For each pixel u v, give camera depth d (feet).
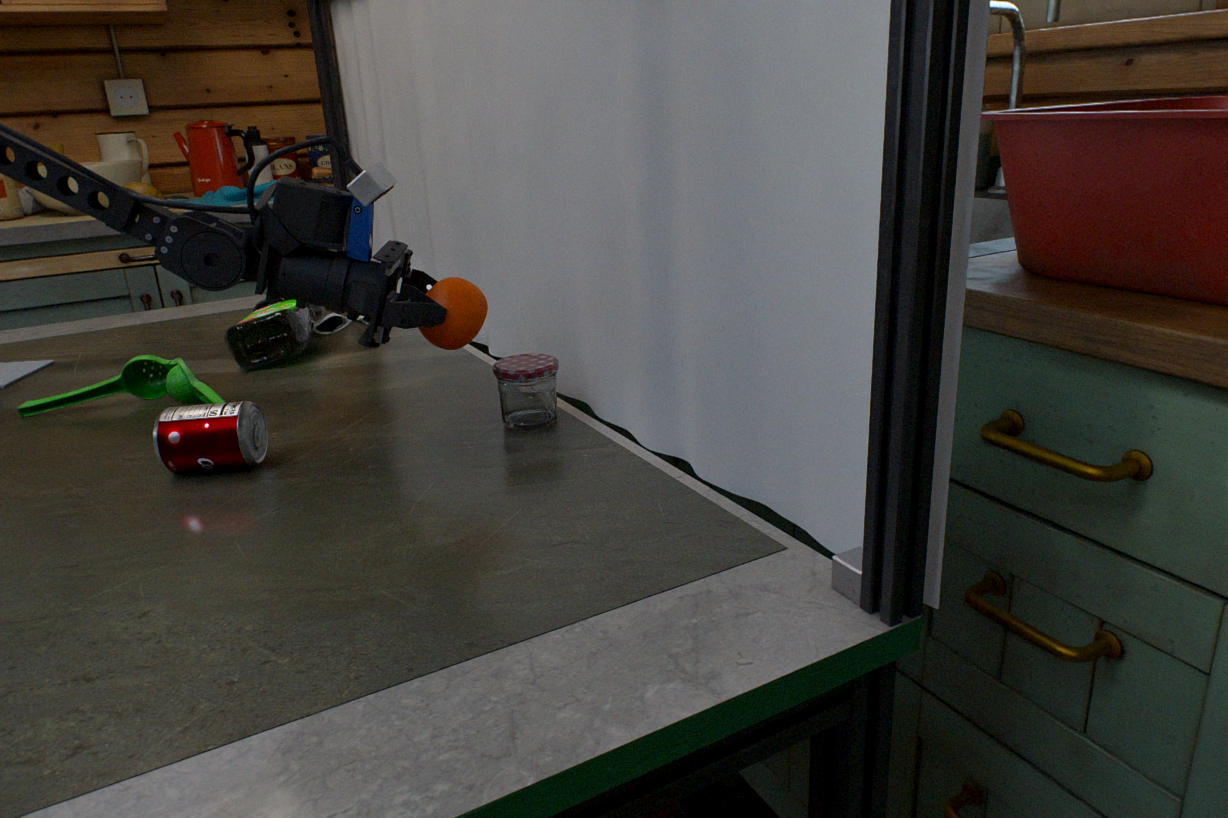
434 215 4.481
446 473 2.803
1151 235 1.958
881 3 1.720
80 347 4.683
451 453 2.965
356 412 3.425
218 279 2.732
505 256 3.834
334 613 2.047
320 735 1.650
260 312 4.311
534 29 3.083
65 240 5.660
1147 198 1.935
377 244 5.730
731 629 1.910
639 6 2.447
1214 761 1.914
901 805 2.921
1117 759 2.141
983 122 4.325
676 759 1.711
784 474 2.355
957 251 1.699
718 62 2.185
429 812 1.455
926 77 1.514
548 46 3.031
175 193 7.464
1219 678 1.868
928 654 2.662
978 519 2.380
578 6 2.772
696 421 2.634
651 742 1.619
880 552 1.889
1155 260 1.971
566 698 1.716
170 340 4.731
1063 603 2.203
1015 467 2.235
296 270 2.788
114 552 2.398
